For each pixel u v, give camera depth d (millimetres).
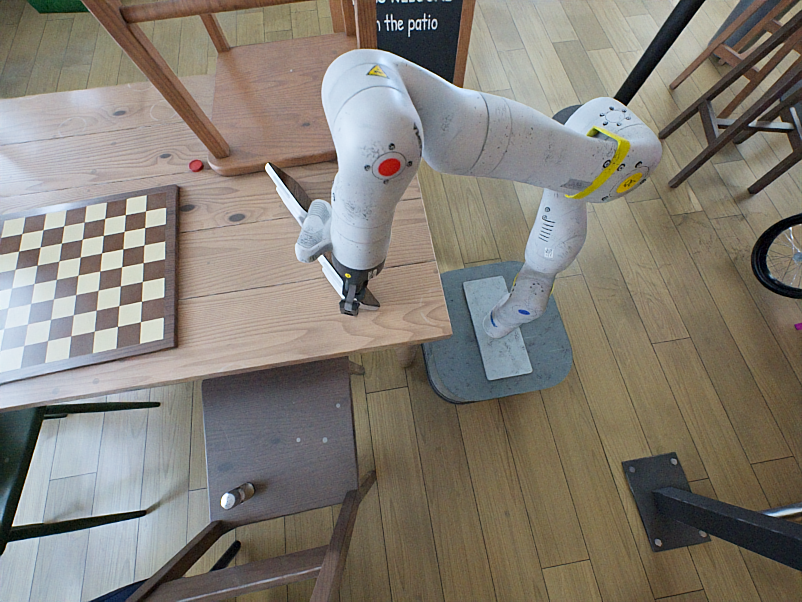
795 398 1251
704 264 1440
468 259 1460
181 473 1186
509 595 1059
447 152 267
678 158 1633
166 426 1240
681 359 1304
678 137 1677
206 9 440
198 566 1093
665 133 1633
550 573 1077
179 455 1206
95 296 597
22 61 1913
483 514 1135
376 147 216
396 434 1223
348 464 779
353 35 802
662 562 1084
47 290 602
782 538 752
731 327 1345
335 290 610
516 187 1585
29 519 1143
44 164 715
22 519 1143
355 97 214
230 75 760
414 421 1237
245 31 1981
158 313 585
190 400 1271
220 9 443
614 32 1945
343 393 833
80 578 1085
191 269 627
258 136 698
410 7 1217
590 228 1506
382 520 1132
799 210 1527
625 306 1380
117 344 567
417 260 629
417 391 1273
